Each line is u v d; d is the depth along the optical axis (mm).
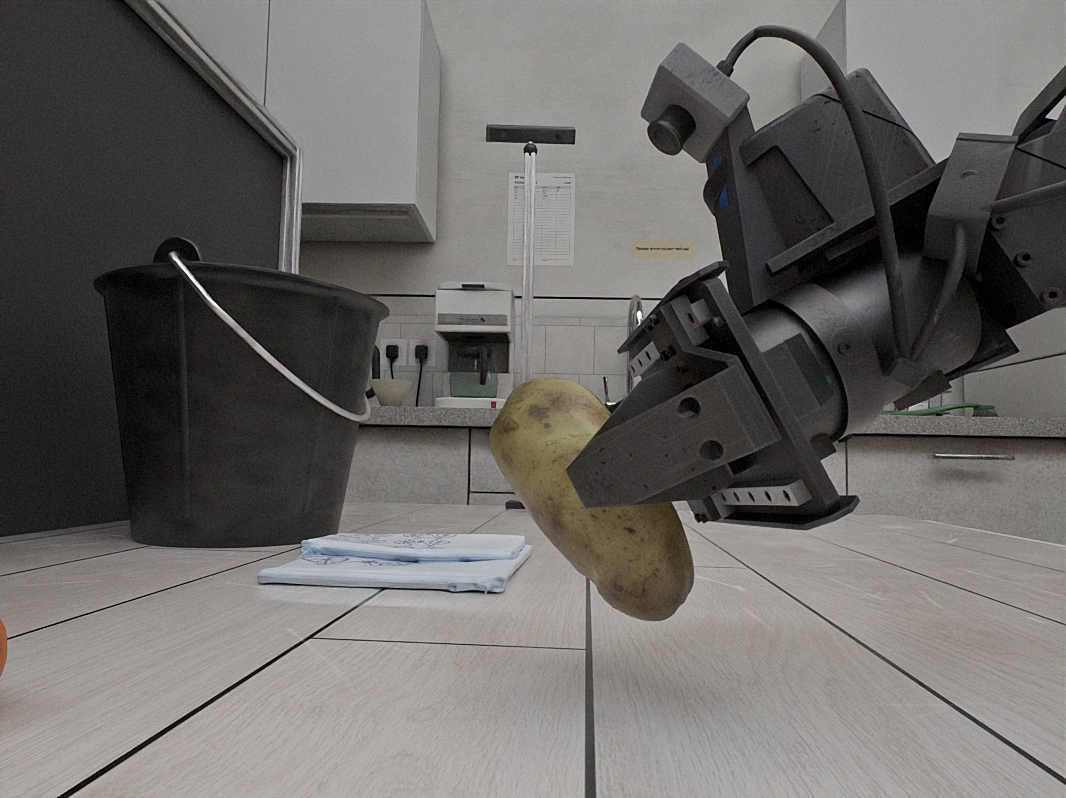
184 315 655
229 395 666
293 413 696
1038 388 1768
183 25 987
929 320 235
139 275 658
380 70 1884
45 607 413
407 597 461
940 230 244
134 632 360
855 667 323
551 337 2148
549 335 2148
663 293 2159
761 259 270
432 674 301
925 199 270
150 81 962
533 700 271
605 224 2179
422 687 284
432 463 1555
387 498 1552
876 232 266
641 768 214
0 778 199
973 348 264
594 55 2219
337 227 2057
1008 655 349
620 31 2222
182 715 249
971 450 1532
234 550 663
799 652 347
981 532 983
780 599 479
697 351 222
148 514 684
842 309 250
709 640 367
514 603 449
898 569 625
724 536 867
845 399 249
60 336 804
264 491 687
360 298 735
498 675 301
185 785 197
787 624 406
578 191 2188
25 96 750
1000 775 214
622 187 2186
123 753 217
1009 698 284
